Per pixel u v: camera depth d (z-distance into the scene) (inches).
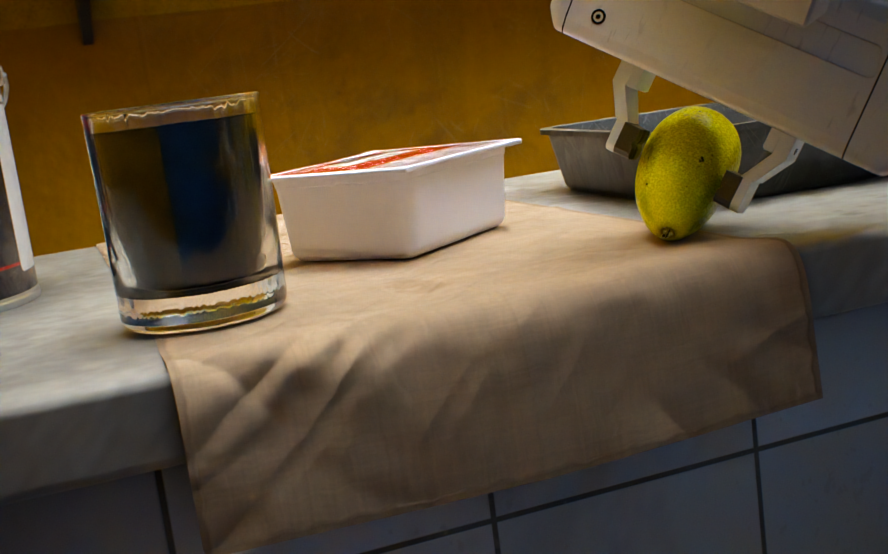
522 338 19.92
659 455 22.92
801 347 21.90
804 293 21.81
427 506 19.59
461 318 19.75
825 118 21.87
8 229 26.69
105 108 69.39
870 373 24.49
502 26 77.53
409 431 19.32
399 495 19.38
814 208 26.07
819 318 23.85
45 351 21.16
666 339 20.86
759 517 23.96
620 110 24.15
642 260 21.96
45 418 17.60
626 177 30.81
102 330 22.50
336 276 25.05
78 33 68.33
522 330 19.94
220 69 71.45
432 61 76.14
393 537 21.14
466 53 76.89
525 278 22.01
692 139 23.83
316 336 19.10
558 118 79.81
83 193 69.56
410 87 75.84
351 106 74.62
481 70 77.41
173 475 19.59
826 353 24.03
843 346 24.16
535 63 78.70
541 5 78.32
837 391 24.25
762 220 25.35
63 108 68.56
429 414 19.42
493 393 19.78
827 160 28.83
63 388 18.07
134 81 69.77
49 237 69.20
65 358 20.32
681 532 23.33
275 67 72.61
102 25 68.74
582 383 20.36
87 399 17.81
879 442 24.82
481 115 77.81
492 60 77.59
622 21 23.68
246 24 71.65
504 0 77.35
